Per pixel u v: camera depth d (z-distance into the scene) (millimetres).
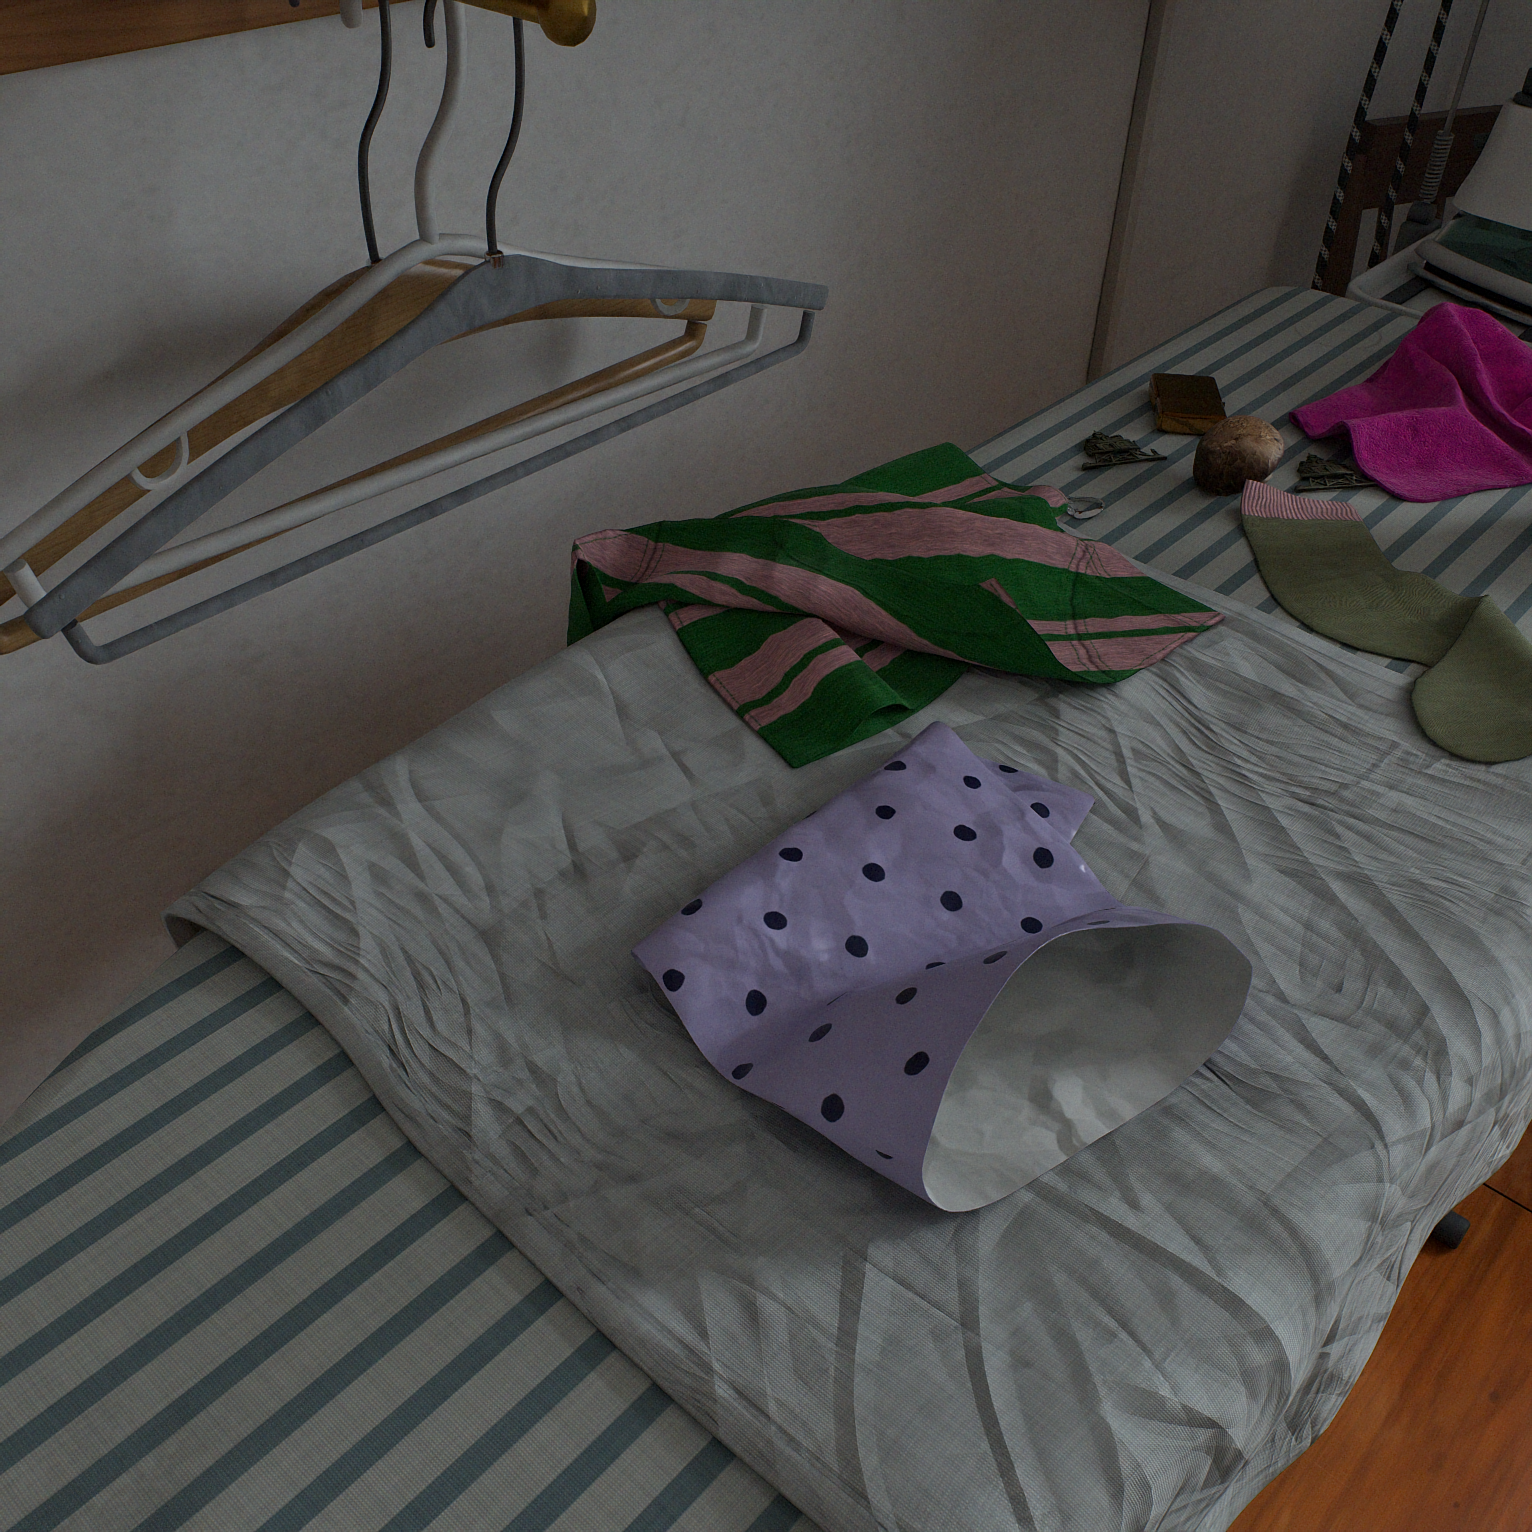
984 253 1082
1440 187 1417
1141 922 455
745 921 497
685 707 620
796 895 507
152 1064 470
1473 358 845
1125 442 818
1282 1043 486
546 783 579
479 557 833
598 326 824
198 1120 453
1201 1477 413
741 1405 383
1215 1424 396
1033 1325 402
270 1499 366
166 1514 362
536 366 802
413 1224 427
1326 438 840
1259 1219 430
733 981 487
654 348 785
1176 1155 449
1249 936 525
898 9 895
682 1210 429
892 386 1068
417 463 637
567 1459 376
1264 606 700
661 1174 439
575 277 603
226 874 525
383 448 749
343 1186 437
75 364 611
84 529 567
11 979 721
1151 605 686
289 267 665
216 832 777
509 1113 454
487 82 700
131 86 579
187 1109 457
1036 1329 400
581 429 849
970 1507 358
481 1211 430
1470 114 1379
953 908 522
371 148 669
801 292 720
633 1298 407
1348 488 794
